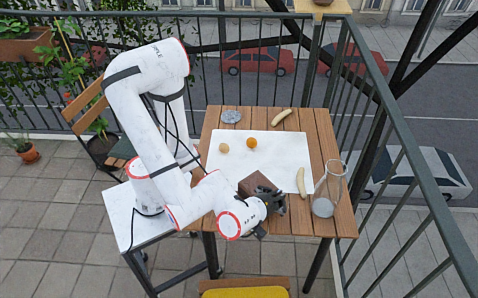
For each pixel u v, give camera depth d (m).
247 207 0.825
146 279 1.273
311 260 1.712
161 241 1.800
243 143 1.356
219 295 1.130
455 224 0.725
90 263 1.705
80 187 2.089
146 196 1.101
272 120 1.472
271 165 1.261
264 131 1.412
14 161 2.266
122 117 0.768
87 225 1.878
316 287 1.606
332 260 1.711
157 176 0.771
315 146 1.342
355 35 1.449
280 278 1.196
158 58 0.798
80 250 1.761
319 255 1.262
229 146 1.343
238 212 0.790
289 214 1.113
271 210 0.908
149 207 1.140
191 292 1.593
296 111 1.520
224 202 0.803
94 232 1.844
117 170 2.196
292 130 1.419
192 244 1.785
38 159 2.277
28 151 2.172
